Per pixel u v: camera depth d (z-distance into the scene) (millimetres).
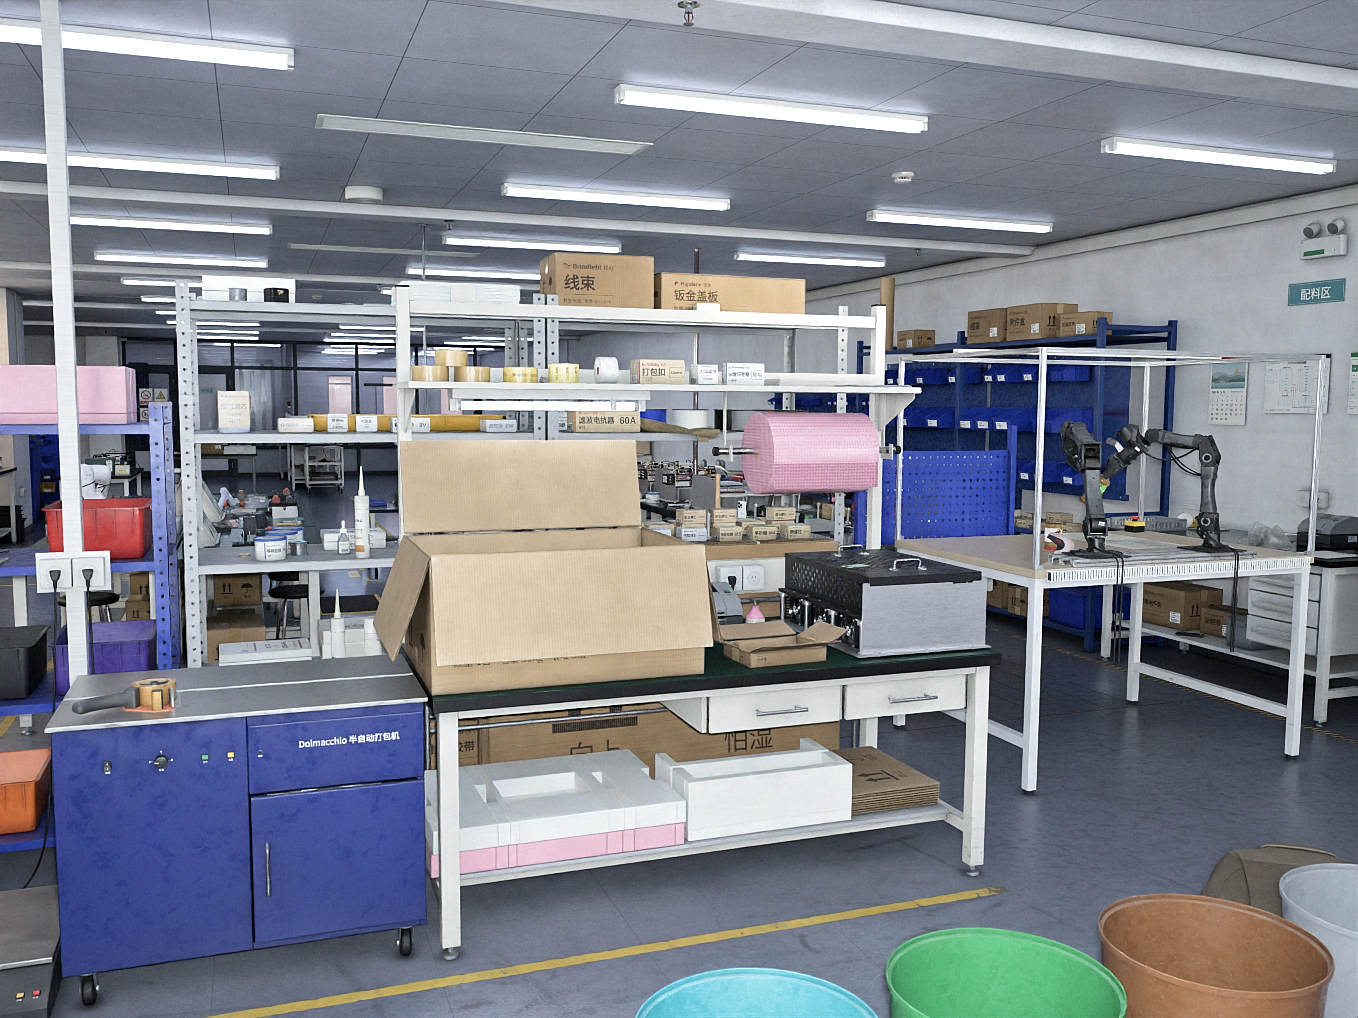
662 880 3711
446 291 4105
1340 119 4694
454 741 3120
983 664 3655
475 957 3189
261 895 2968
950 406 8987
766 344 13018
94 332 20413
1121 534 5681
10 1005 2805
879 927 3388
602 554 3211
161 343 24288
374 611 8379
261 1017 2872
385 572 10319
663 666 3309
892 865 3844
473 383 3513
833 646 3705
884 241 8073
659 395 16474
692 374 3868
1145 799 4505
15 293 12626
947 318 9632
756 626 3716
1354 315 6086
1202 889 3670
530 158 5553
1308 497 6333
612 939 3301
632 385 3689
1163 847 4017
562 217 7268
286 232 8062
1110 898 3598
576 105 4554
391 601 3372
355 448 23486
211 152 5466
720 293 4541
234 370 22560
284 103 4554
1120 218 7215
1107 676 6545
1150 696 6102
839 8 3302
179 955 2929
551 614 3133
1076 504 8183
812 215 7180
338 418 4094
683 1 3181
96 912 2852
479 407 3640
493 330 18664
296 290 12328
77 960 2846
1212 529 4808
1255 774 4820
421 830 3098
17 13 3509
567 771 3790
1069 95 4358
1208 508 4824
